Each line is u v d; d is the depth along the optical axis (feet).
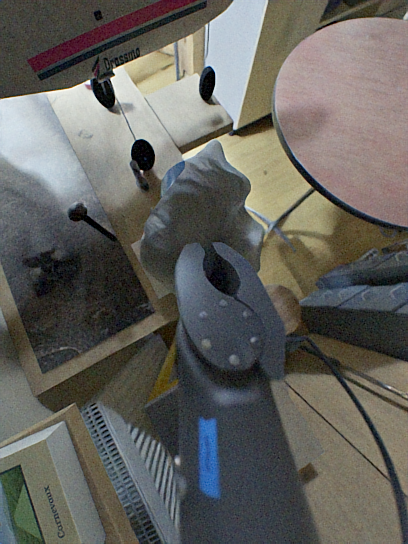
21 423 0.847
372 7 2.760
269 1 2.010
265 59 2.645
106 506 0.512
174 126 1.142
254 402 0.189
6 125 1.196
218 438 0.169
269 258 3.632
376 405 1.474
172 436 1.143
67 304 0.994
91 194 1.085
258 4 2.098
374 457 1.169
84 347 0.957
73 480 0.488
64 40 0.601
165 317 0.970
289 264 3.597
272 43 2.473
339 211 3.708
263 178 3.889
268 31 2.305
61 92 1.227
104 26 0.617
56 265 0.958
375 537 0.877
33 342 0.972
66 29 0.582
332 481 1.185
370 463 1.175
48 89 0.712
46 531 0.438
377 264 2.410
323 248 3.612
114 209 1.073
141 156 0.969
